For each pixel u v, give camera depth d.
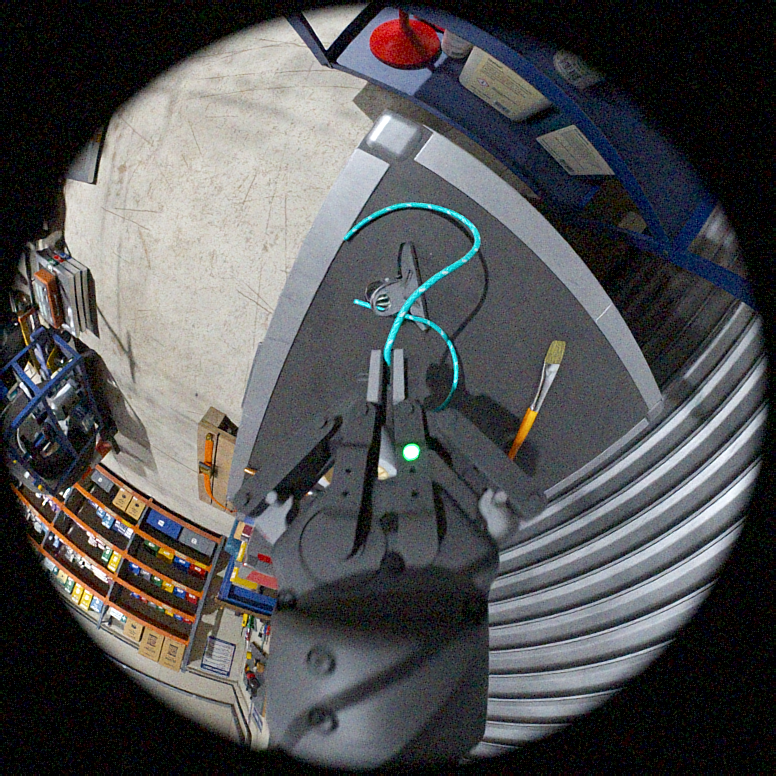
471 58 0.218
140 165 0.483
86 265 0.705
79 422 1.078
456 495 0.408
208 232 0.698
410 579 0.072
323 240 0.188
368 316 0.230
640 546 0.332
